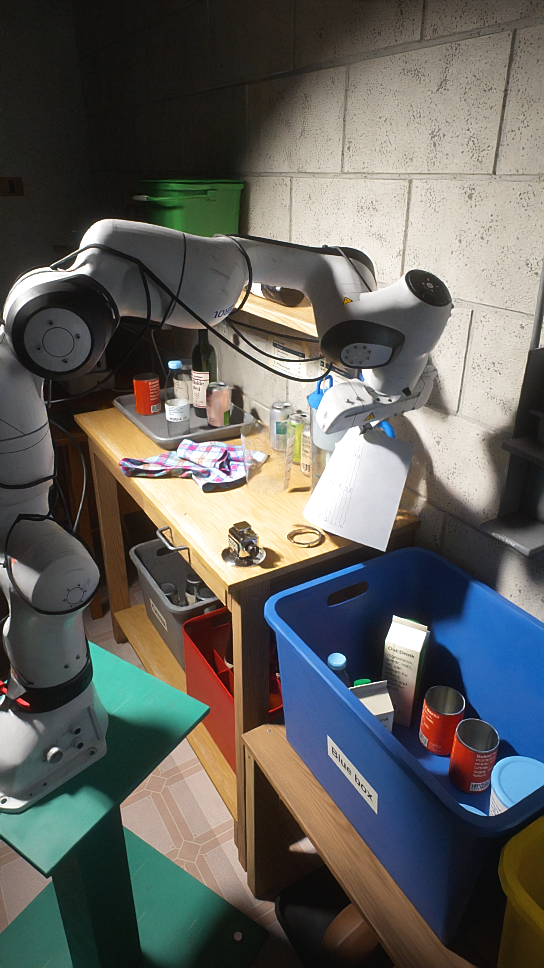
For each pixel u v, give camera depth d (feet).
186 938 4.505
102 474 6.419
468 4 3.170
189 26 5.574
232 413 6.076
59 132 8.372
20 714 2.997
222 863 5.041
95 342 2.232
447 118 3.430
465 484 3.921
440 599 4.113
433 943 3.039
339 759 3.413
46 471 2.603
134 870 4.941
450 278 3.659
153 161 6.866
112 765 3.137
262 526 4.260
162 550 9.174
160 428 5.836
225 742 5.250
